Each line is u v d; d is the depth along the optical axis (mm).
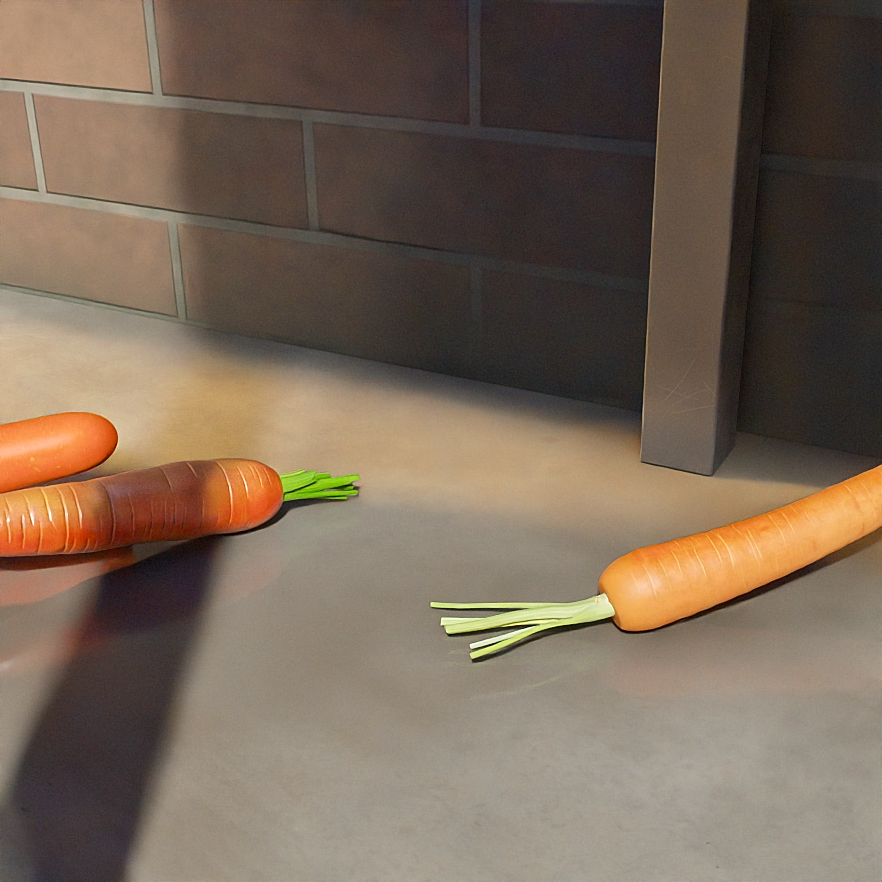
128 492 583
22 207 919
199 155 825
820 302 669
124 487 583
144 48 813
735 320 650
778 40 629
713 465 667
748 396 709
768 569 534
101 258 901
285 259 825
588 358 747
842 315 666
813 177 646
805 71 628
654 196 625
